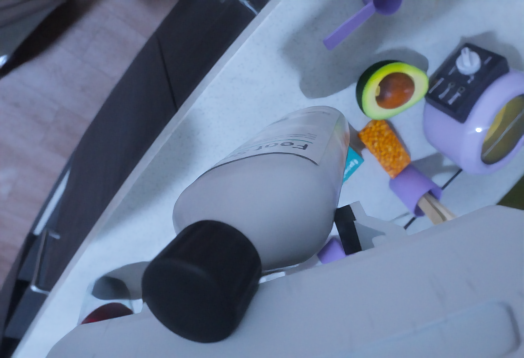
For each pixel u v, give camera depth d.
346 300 0.094
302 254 0.128
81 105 1.144
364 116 0.429
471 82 0.360
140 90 0.688
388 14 0.325
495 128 0.443
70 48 1.018
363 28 0.354
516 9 0.398
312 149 0.153
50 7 0.740
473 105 0.361
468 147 0.383
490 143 0.443
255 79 0.354
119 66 1.112
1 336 0.860
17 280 1.037
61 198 0.929
